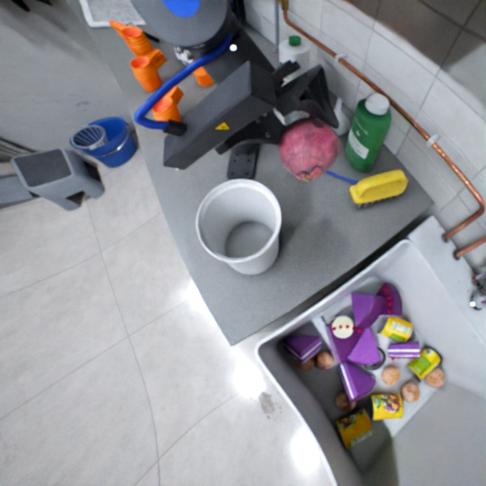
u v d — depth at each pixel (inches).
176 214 24.24
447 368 30.42
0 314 49.98
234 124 6.92
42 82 53.16
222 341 50.55
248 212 22.51
